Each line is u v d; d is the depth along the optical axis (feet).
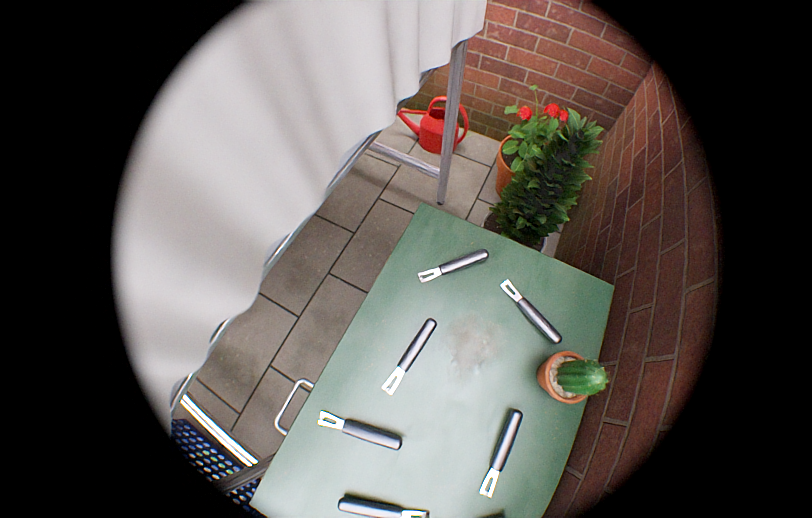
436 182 4.554
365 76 1.097
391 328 1.741
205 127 0.618
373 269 3.935
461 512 1.324
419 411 1.548
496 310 1.785
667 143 1.949
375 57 1.046
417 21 1.162
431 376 1.626
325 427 1.508
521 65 3.572
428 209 2.100
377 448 1.466
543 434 1.484
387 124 1.386
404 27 1.137
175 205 0.634
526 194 2.570
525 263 1.918
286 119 0.837
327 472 1.408
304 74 0.854
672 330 1.243
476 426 1.512
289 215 1.080
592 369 1.154
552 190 2.339
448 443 1.477
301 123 0.922
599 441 1.383
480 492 1.350
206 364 3.379
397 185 4.532
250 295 1.003
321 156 1.115
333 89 1.030
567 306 1.792
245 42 0.578
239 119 0.684
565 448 1.447
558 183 2.272
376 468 1.423
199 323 0.898
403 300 1.814
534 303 1.802
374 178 4.592
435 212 2.089
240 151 0.745
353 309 3.703
